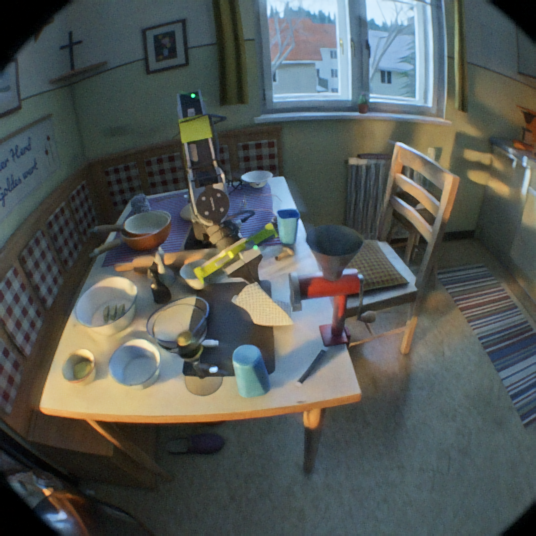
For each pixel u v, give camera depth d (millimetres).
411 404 1280
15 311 828
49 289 1095
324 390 579
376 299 1200
